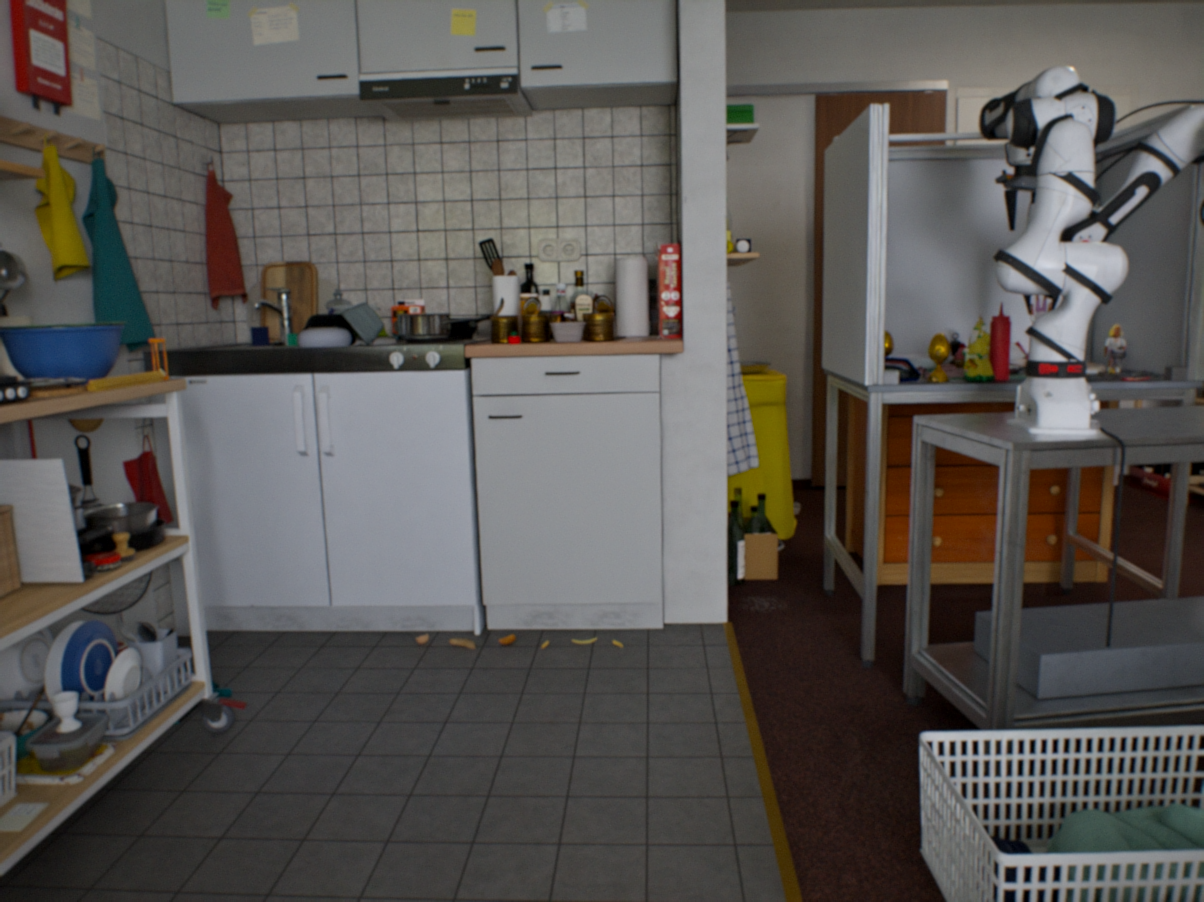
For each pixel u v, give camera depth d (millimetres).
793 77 4419
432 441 2620
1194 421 1900
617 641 2658
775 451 3505
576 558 2669
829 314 2789
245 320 3210
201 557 2716
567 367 2576
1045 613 2088
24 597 1584
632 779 1875
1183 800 1722
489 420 2612
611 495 2632
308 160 3104
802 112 4445
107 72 2442
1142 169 2065
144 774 1925
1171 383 2226
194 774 1924
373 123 3073
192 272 2913
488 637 2714
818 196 4471
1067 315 1817
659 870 1565
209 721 2106
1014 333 2875
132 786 1875
